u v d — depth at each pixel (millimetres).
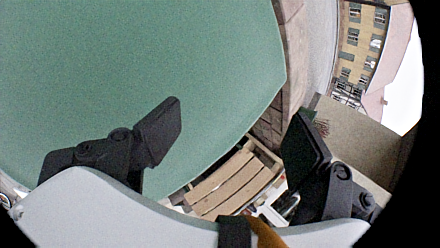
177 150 254
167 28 167
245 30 232
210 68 223
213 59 219
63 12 95
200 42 198
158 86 189
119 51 148
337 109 3343
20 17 57
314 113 616
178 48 185
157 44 169
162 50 175
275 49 295
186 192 537
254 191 427
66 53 113
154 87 187
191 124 246
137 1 137
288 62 432
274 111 842
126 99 172
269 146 1535
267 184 1061
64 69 117
